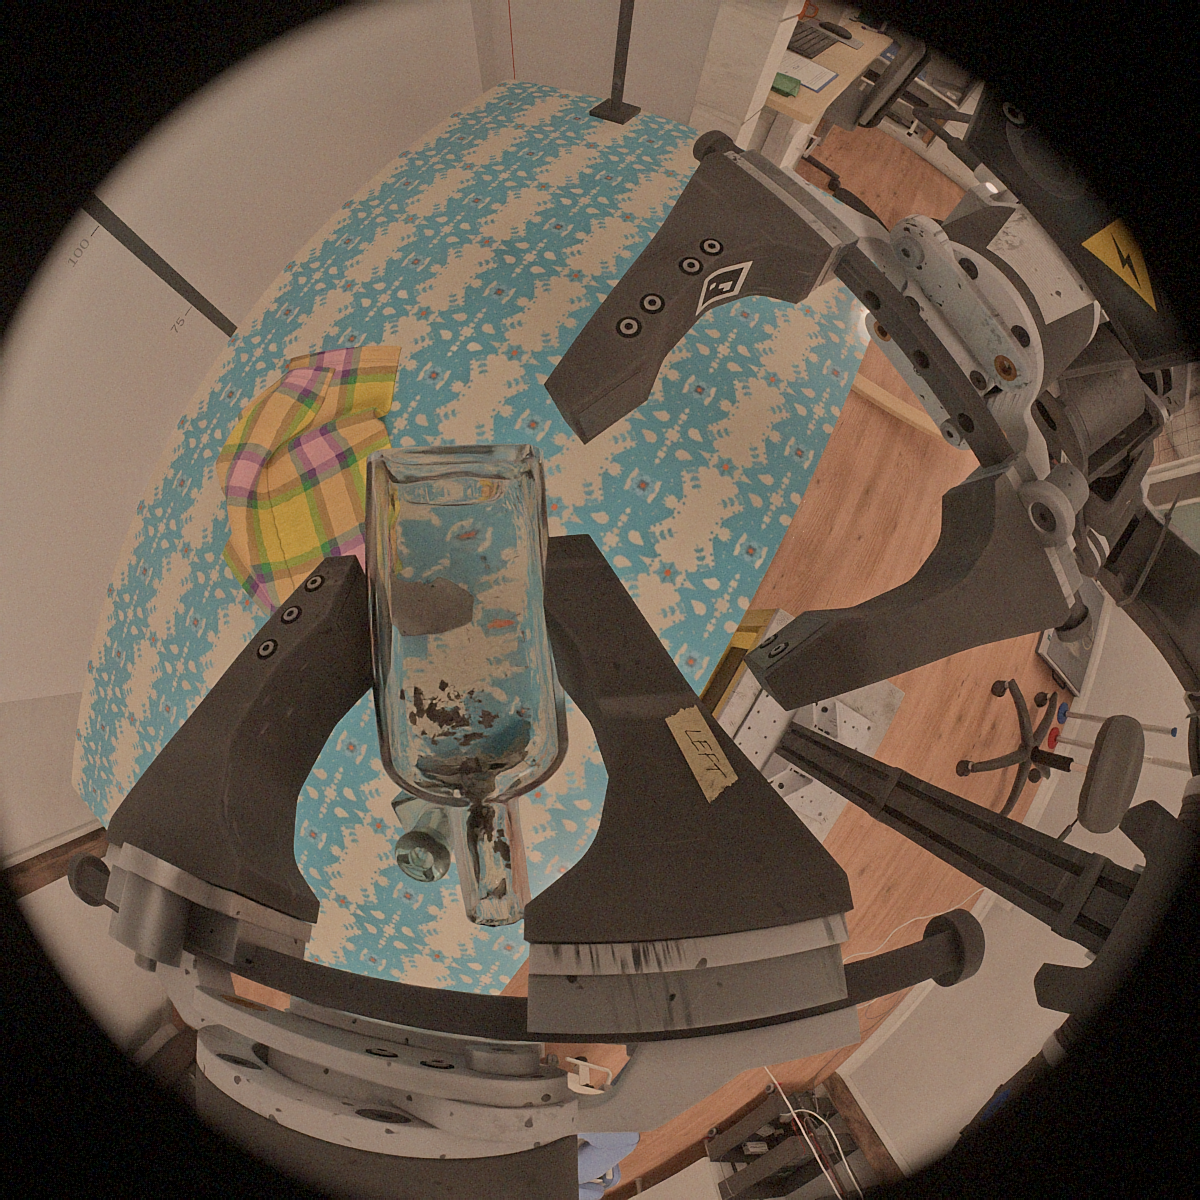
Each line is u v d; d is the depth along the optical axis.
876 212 1.336
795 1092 1.143
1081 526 0.183
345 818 0.446
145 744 0.432
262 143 0.356
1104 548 0.190
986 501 0.088
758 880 0.053
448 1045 0.054
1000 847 0.274
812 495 1.274
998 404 0.095
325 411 0.452
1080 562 0.211
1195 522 0.780
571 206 0.477
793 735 0.732
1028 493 0.080
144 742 0.432
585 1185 0.525
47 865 0.435
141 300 0.372
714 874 0.054
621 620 0.086
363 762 0.449
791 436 0.479
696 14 0.336
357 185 0.593
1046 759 1.069
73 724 0.550
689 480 0.472
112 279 0.300
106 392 0.403
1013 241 0.060
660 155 0.486
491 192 0.473
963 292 0.074
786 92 0.529
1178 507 0.883
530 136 0.479
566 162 0.479
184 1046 0.840
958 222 0.077
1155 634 0.165
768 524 0.475
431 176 0.470
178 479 0.445
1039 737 1.149
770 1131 1.076
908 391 1.305
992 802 1.284
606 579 0.094
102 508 0.497
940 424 0.117
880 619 0.090
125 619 0.435
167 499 0.443
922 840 0.367
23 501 0.323
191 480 0.446
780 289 0.106
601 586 0.092
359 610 0.106
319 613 0.093
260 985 1.139
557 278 0.473
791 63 0.548
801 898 0.050
